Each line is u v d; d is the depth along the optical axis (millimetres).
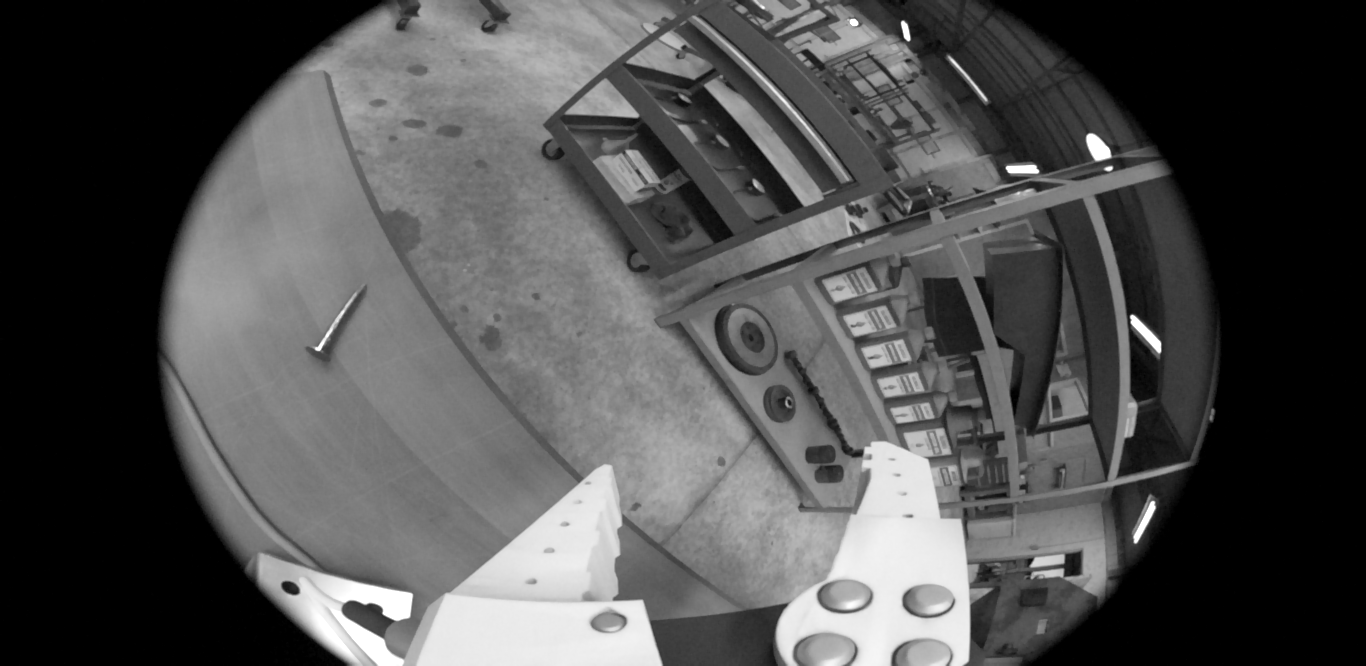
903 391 1086
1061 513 3879
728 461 1355
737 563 1216
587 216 1249
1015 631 888
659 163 1399
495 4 931
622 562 128
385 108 757
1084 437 3367
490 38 1100
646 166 1106
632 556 132
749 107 3000
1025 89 3245
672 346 1342
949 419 1070
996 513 4217
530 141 1154
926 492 67
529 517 112
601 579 59
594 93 1491
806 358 1982
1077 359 4388
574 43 1522
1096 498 3504
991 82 4697
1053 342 762
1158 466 3002
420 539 84
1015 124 5167
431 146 876
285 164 74
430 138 875
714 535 1192
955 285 1152
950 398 1021
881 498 67
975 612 1225
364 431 86
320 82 78
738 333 1363
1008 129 5205
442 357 111
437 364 109
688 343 1402
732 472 1351
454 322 849
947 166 6601
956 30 3397
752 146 1209
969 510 4413
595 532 64
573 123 1119
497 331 926
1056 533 3600
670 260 1255
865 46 5551
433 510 92
